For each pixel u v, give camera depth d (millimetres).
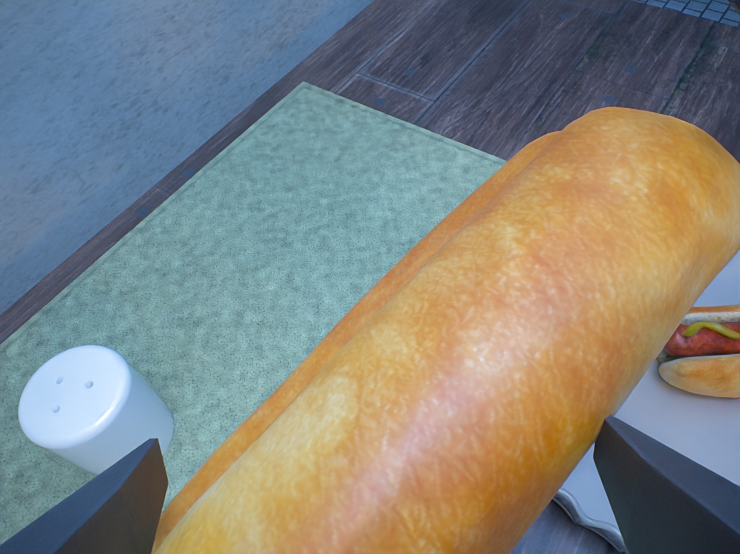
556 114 569
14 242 711
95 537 75
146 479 90
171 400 407
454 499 79
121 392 326
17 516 366
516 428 83
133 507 85
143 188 840
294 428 90
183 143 862
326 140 561
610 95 581
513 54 632
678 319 104
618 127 109
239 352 427
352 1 1033
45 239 745
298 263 473
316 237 488
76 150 721
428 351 88
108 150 760
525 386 84
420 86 608
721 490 73
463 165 528
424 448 80
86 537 73
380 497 77
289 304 449
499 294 91
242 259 479
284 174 536
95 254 498
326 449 83
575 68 610
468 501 79
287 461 85
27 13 599
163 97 792
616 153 105
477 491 80
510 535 88
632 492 85
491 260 96
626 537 88
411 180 521
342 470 80
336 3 999
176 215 513
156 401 369
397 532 76
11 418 407
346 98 597
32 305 469
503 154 540
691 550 73
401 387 85
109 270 481
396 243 479
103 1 660
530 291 90
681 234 97
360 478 78
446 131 564
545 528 347
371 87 612
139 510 87
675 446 362
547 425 85
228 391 409
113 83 719
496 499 81
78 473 380
